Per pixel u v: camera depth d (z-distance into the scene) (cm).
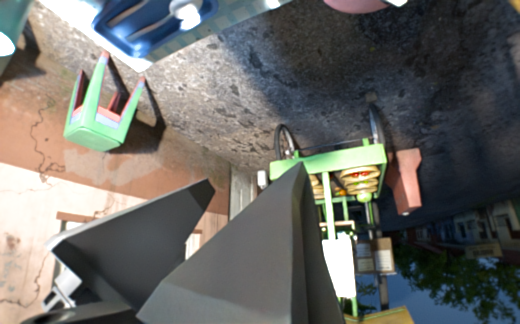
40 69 121.3
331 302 5.4
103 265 8.3
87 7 32.4
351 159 135.8
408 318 165.2
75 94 132.1
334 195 241.6
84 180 140.9
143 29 36.8
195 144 259.9
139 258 9.5
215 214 271.3
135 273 9.2
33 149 113.9
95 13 33.7
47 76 125.3
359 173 157.8
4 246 92.8
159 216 10.5
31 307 96.8
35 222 108.6
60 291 9.3
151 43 39.5
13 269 94.0
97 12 33.6
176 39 40.9
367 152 132.7
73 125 118.9
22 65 111.4
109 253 8.6
